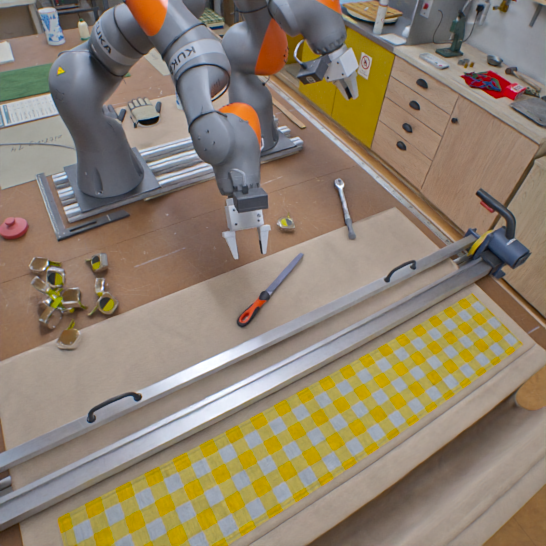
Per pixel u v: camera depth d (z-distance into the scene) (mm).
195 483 859
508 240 1236
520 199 2193
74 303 1077
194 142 850
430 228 1450
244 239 1343
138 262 1247
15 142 1605
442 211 2789
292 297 1205
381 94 2886
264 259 1293
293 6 894
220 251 1302
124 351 1050
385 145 3050
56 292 1102
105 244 1284
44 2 3508
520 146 2120
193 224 1371
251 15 1221
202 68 835
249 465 893
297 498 856
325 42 953
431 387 1048
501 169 2272
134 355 1045
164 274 1225
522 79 2419
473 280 1269
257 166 899
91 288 1171
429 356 1108
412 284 1268
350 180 1594
